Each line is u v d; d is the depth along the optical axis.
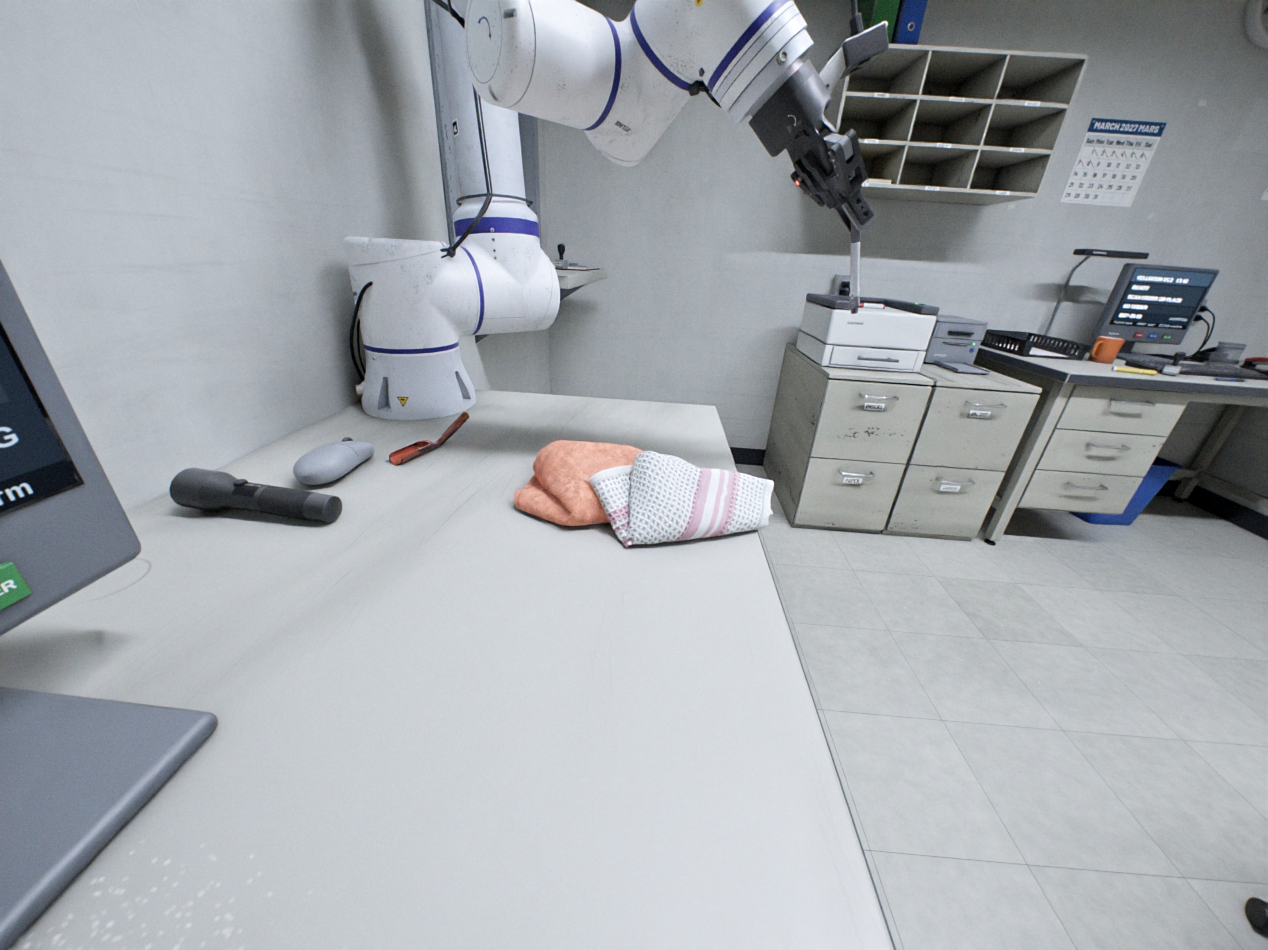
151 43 0.466
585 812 0.242
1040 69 1.565
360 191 0.810
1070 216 1.908
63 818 0.211
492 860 0.220
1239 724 1.146
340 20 0.726
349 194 0.783
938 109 1.629
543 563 0.435
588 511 0.484
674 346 2.263
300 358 0.705
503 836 0.229
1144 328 1.871
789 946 0.197
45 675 0.295
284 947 0.187
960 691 1.206
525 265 0.829
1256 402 1.565
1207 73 1.676
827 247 2.027
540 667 0.326
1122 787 0.989
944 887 0.812
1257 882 0.832
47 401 0.248
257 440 0.638
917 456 1.731
